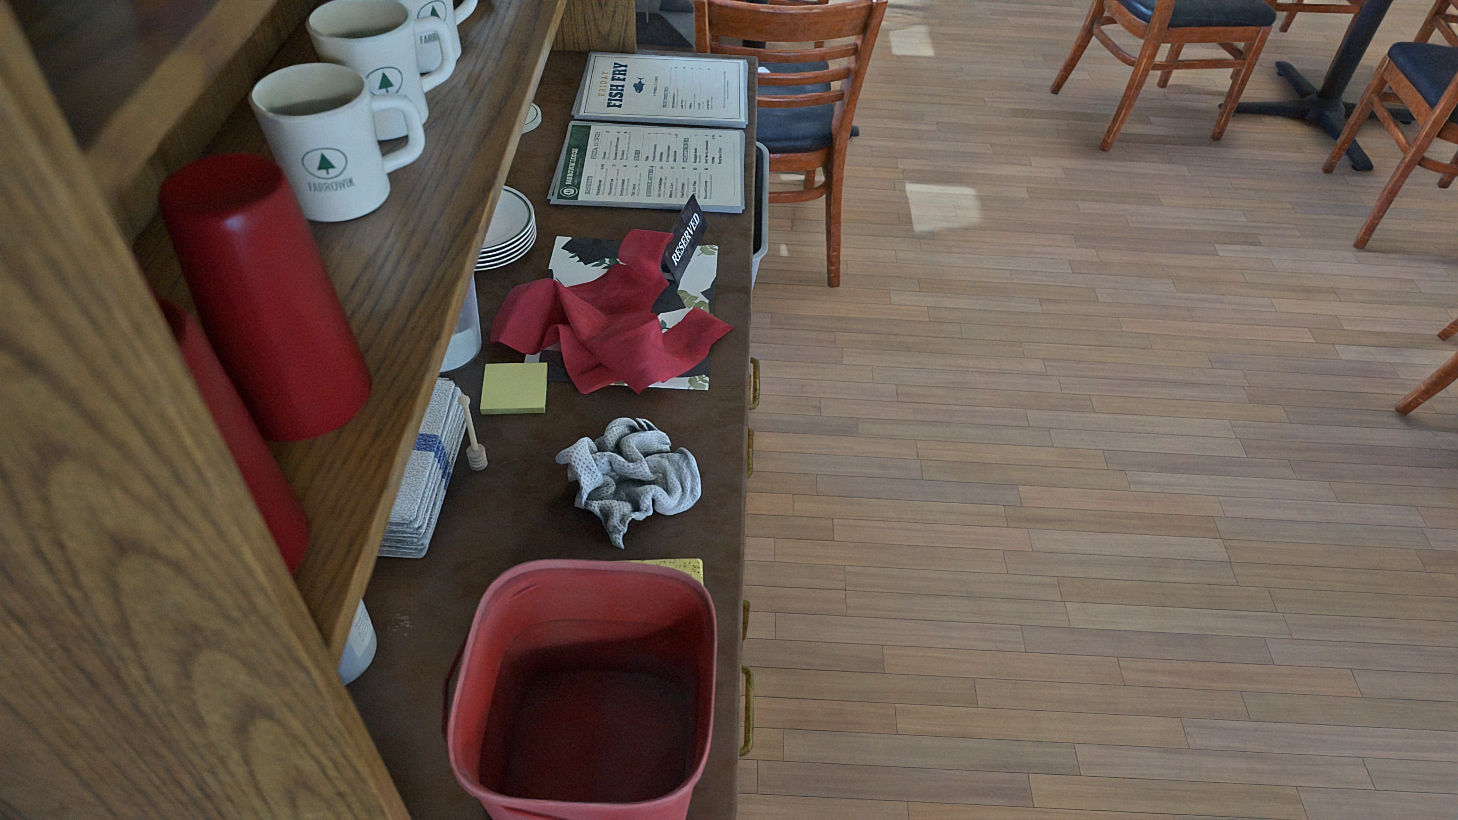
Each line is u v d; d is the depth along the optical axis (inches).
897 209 121.83
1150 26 122.68
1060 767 72.84
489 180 32.50
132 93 12.85
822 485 90.51
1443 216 126.69
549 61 70.74
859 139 132.84
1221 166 132.54
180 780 23.22
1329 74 138.07
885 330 105.95
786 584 82.82
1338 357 106.48
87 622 18.07
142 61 13.43
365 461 23.95
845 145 99.24
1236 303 112.13
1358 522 90.55
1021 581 84.19
